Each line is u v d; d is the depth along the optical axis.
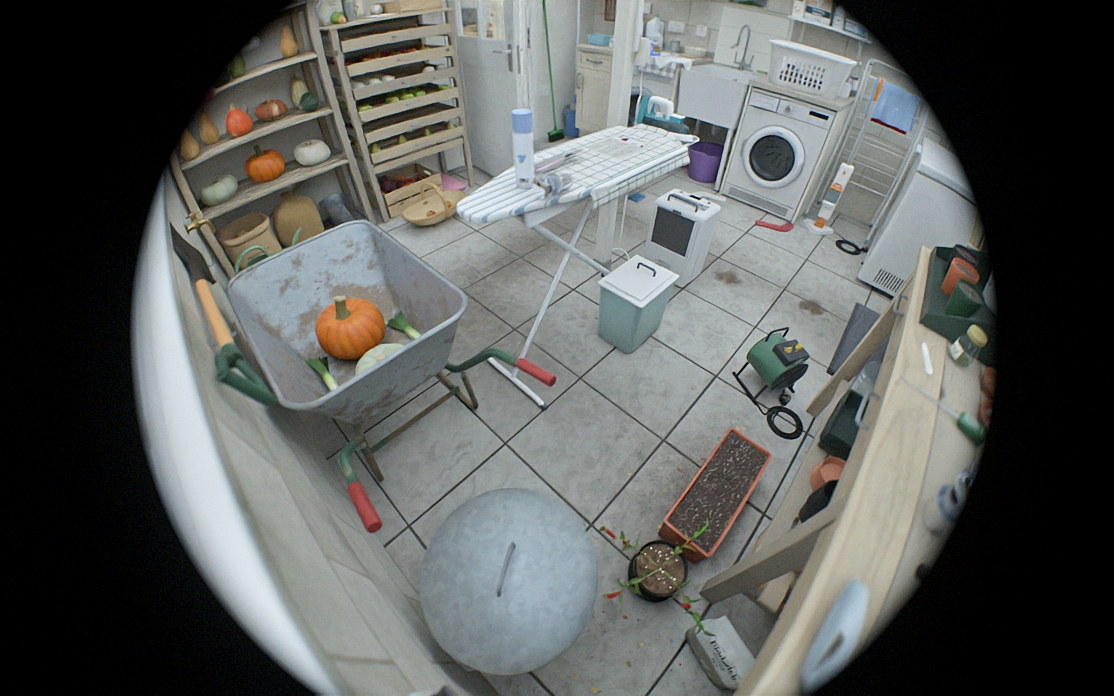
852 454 0.704
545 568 0.778
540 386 1.701
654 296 1.620
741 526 1.291
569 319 2.006
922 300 0.845
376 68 2.029
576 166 1.251
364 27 2.148
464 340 1.888
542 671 0.994
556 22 3.217
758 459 1.312
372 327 1.299
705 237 1.990
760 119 2.524
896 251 2.013
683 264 2.064
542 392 1.678
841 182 2.451
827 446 1.169
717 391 1.700
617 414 1.610
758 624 1.071
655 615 1.101
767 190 2.772
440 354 1.230
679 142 1.486
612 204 1.981
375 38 1.924
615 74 1.539
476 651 0.677
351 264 1.486
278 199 2.390
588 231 2.612
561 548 0.814
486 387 1.692
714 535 1.135
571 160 1.286
